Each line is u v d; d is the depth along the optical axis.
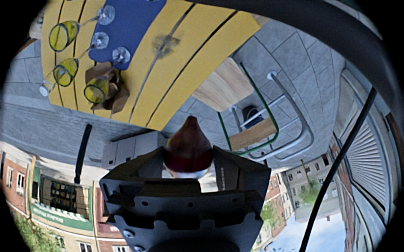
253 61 0.988
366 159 0.971
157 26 0.193
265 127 0.714
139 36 0.201
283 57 0.921
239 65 1.029
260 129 0.741
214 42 0.254
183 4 0.155
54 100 0.233
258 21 0.251
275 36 0.723
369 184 0.790
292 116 2.034
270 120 0.693
